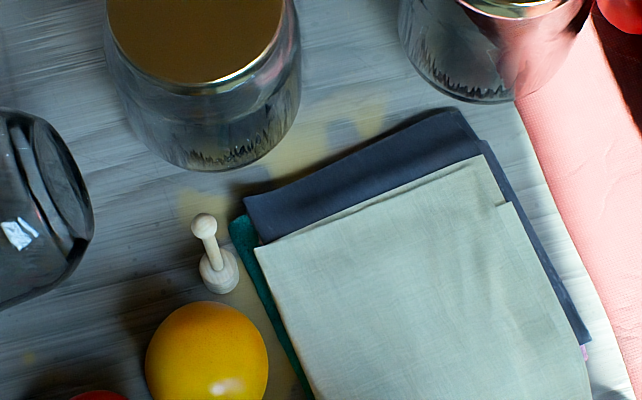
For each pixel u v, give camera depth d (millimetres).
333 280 641
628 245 671
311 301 637
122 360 653
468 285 641
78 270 667
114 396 611
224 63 556
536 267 646
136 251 670
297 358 642
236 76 556
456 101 697
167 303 662
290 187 672
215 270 640
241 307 662
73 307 661
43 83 698
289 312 633
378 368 628
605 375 653
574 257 672
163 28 561
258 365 602
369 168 671
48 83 698
